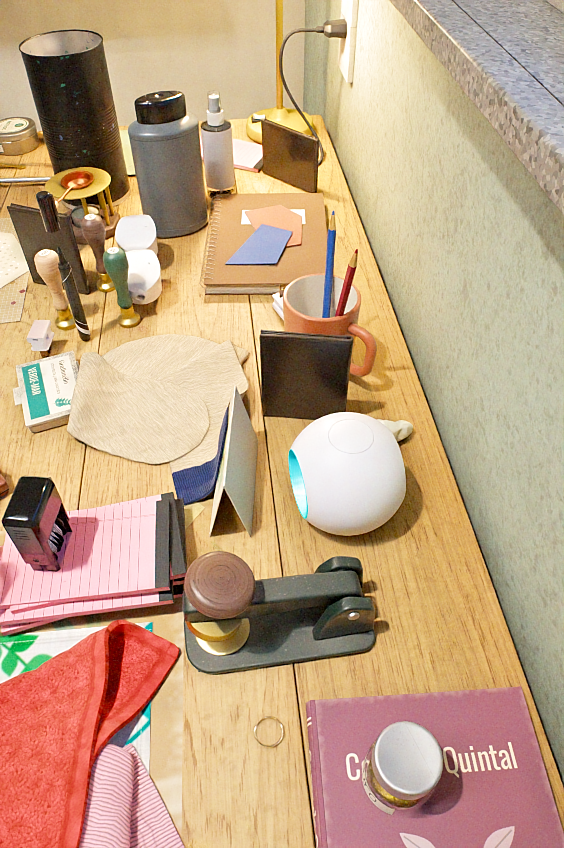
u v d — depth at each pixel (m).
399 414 0.602
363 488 0.459
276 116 0.991
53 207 0.561
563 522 0.397
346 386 0.558
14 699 0.412
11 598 0.442
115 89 1.316
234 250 0.763
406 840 0.358
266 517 0.525
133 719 0.416
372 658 0.444
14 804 0.359
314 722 0.402
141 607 0.451
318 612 0.461
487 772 0.381
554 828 0.360
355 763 0.386
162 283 0.746
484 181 0.472
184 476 0.550
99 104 0.770
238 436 0.514
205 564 0.401
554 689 0.426
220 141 0.811
